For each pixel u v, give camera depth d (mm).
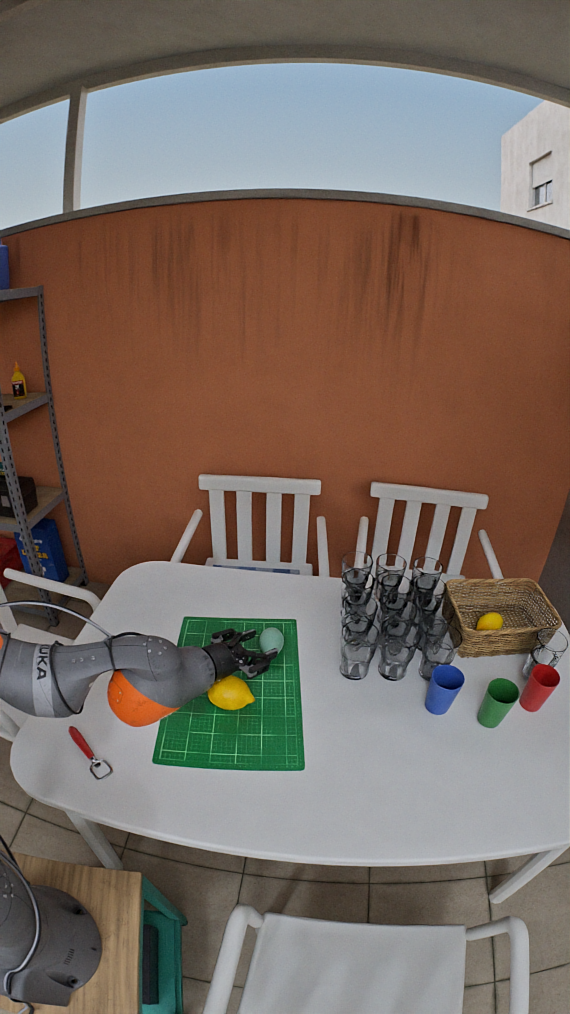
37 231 1488
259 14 866
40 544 2033
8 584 2124
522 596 1149
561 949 675
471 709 870
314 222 1424
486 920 847
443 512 1690
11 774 1250
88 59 1027
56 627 2012
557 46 720
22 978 289
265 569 1767
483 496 1628
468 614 1155
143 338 1702
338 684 951
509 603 1159
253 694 916
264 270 1532
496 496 1857
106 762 721
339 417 1780
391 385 1693
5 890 304
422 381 1668
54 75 1083
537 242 1328
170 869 1046
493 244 1368
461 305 1504
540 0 499
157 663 693
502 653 1001
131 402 1842
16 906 304
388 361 1649
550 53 784
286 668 989
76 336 1716
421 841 603
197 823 636
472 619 1137
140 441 1925
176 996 593
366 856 585
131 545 2205
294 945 600
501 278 1427
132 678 689
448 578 1797
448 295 1494
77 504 2127
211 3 774
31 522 1790
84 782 679
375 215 1384
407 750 786
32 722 781
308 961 565
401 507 1938
